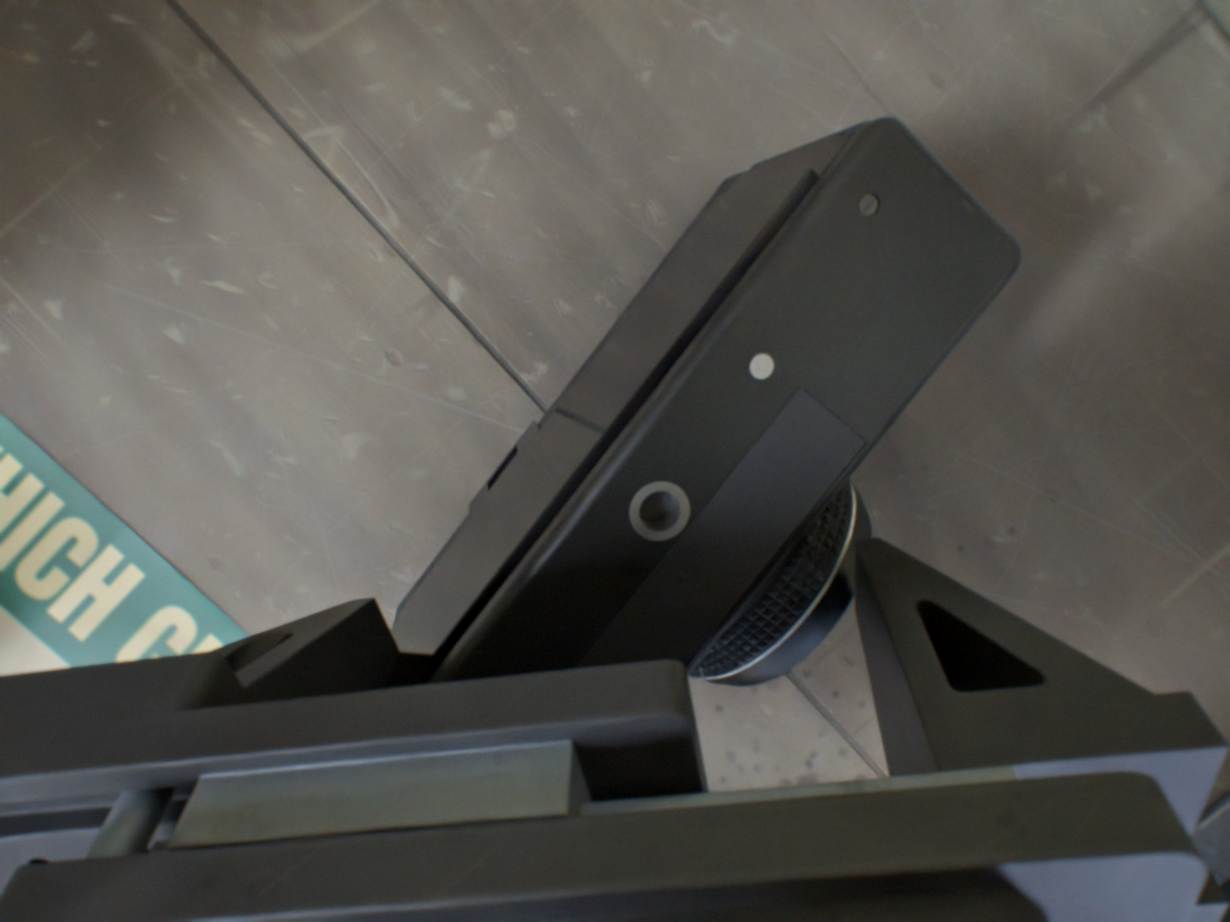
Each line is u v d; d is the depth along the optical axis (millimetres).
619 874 67
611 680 84
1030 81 196
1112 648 212
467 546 160
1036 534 208
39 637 203
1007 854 63
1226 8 198
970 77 195
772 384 121
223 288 195
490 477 188
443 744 83
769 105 195
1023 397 204
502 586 126
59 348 195
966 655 118
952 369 203
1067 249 201
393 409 200
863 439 125
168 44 189
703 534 124
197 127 191
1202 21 196
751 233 127
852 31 193
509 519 144
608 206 196
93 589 202
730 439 121
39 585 201
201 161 192
